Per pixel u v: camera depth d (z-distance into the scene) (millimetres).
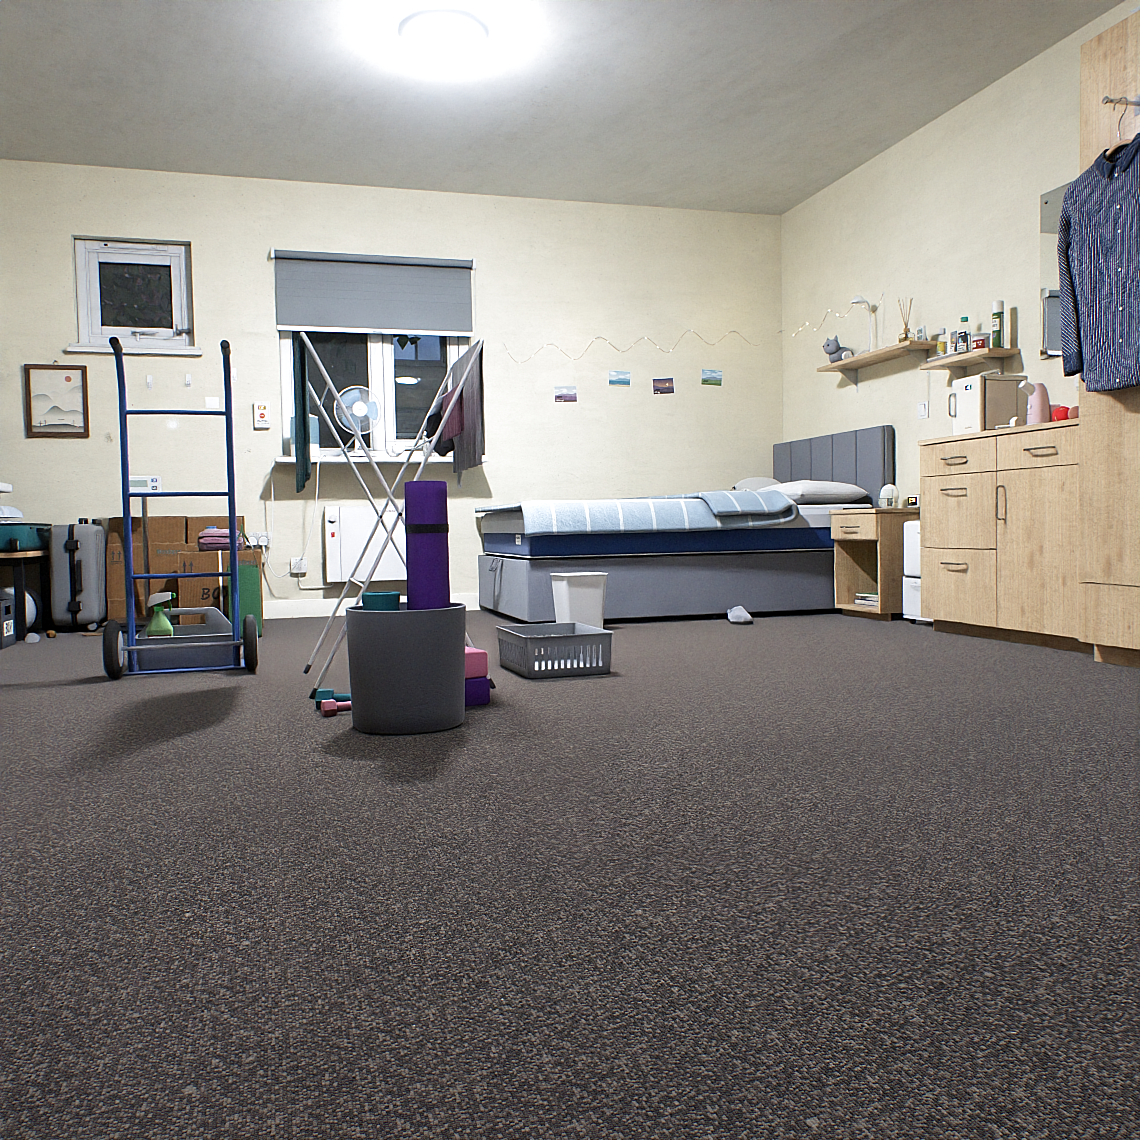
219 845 1642
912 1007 1054
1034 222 4488
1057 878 1421
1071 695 2862
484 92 4699
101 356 5596
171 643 3712
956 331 4884
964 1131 841
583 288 6325
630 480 6451
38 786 2053
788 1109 876
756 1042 989
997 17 4102
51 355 5529
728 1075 931
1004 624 4051
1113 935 1227
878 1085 911
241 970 1174
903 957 1174
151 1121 878
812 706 2764
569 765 2138
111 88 4595
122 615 5501
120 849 1632
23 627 4920
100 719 2780
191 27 4054
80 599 5227
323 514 5944
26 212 5474
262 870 1516
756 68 4508
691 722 2574
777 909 1325
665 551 5203
